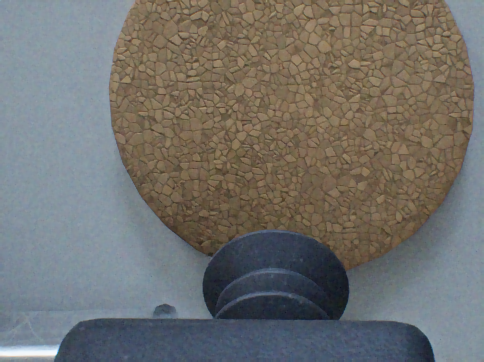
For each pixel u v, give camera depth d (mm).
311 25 190
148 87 202
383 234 201
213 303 135
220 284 132
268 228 206
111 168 217
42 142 219
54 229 226
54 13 209
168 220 211
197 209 208
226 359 63
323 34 190
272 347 64
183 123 203
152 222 219
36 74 214
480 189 200
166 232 219
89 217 223
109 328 67
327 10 189
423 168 194
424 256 207
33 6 209
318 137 197
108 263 225
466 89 188
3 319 216
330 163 199
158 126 204
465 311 209
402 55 188
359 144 196
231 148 202
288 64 194
